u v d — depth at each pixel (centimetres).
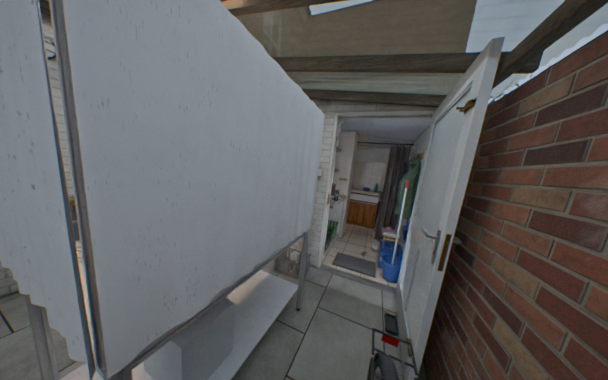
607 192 41.6
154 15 34.3
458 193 83.2
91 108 28.4
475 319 78.5
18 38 28.5
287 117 85.2
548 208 54.4
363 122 250.0
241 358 94.0
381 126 254.4
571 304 44.6
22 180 39.7
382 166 439.4
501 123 83.8
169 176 41.1
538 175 59.6
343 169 320.0
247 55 56.6
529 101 68.8
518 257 62.2
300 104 93.5
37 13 24.2
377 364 71.4
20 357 102.2
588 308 41.1
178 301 47.8
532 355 52.3
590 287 41.8
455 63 104.0
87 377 79.6
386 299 183.3
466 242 96.0
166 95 38.1
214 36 45.7
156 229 40.5
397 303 170.5
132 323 38.5
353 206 426.2
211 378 84.1
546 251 52.7
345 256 265.2
